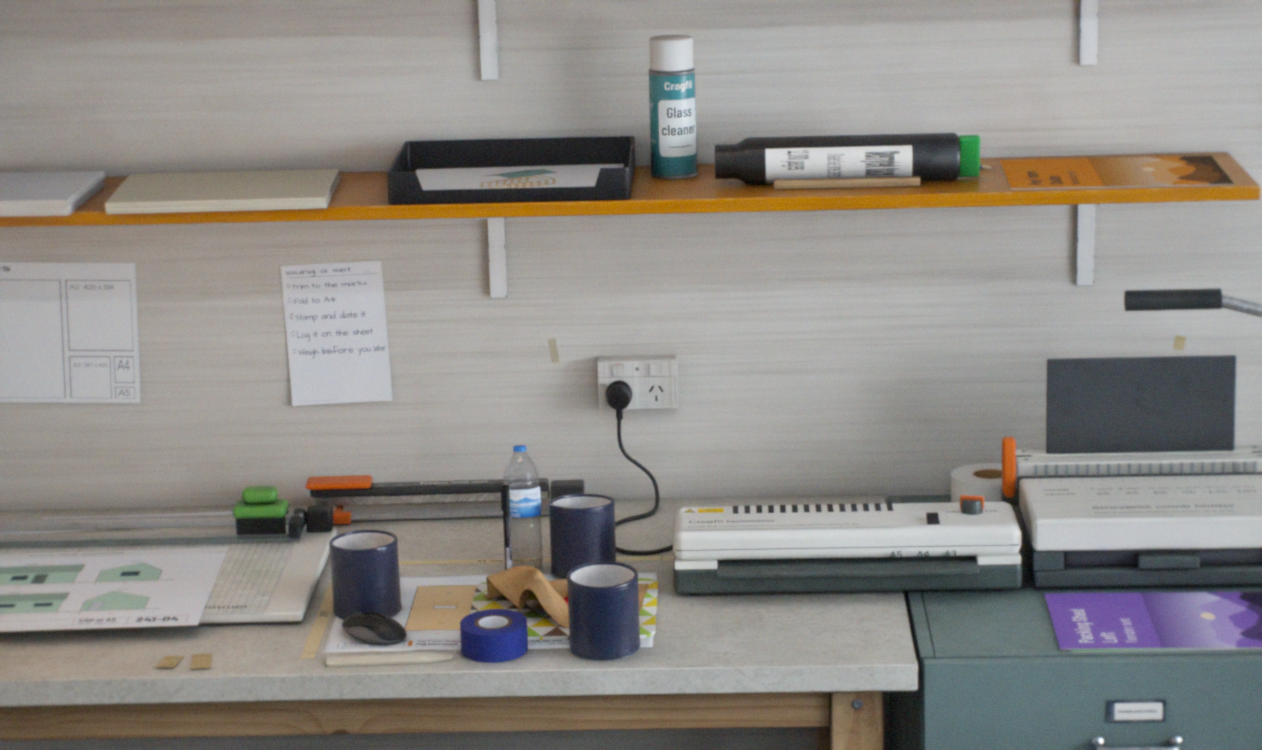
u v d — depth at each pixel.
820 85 4.176
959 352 4.269
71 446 4.340
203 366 4.304
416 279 4.263
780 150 4.013
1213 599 3.822
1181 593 3.848
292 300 4.275
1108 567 3.871
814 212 4.222
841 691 3.637
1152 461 4.057
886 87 4.175
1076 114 4.177
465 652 3.683
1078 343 4.261
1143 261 4.228
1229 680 3.628
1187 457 4.067
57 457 4.345
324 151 4.219
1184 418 4.081
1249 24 4.139
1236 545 3.850
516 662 3.666
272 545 4.090
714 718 3.714
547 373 4.293
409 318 4.278
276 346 4.293
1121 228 4.217
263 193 4.002
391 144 4.214
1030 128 4.184
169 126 4.216
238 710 3.728
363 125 4.208
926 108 4.181
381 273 4.261
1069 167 4.094
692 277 4.251
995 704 3.645
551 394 4.301
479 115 4.200
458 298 4.268
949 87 4.172
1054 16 4.143
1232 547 3.852
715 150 4.028
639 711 3.714
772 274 4.247
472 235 4.244
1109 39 4.150
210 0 4.169
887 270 4.241
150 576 3.971
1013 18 4.146
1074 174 4.044
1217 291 4.052
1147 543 3.853
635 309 4.265
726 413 4.301
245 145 4.220
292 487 4.347
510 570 3.841
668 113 4.074
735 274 4.248
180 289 4.276
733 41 4.164
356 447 4.329
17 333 4.297
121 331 4.292
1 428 4.336
